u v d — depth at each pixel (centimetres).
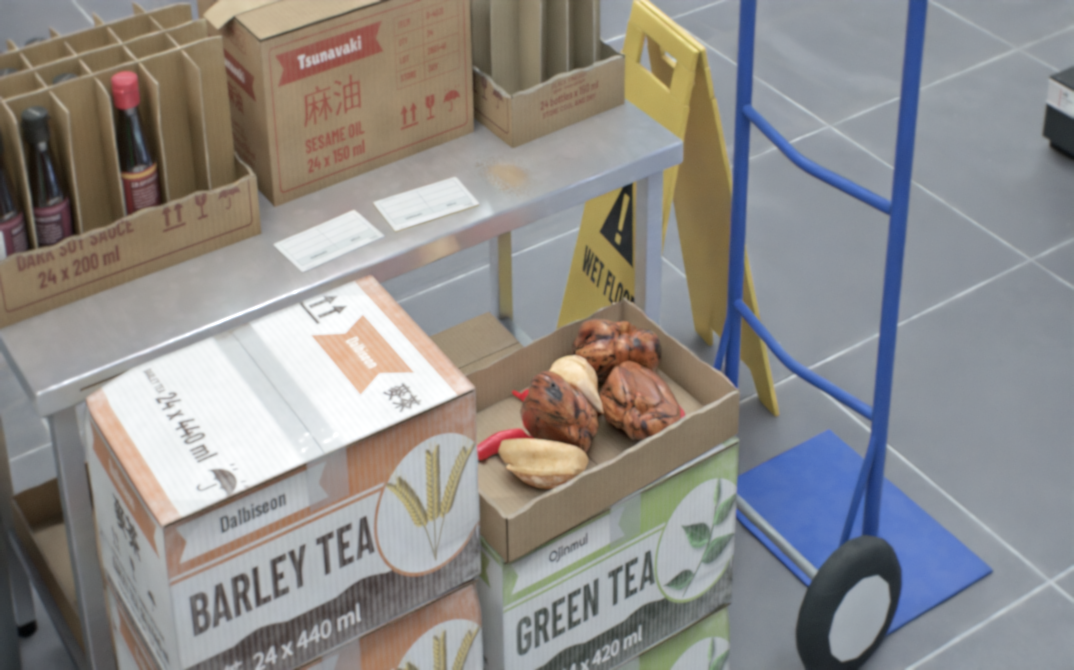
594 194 239.1
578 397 214.5
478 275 344.3
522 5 242.1
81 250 214.0
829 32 425.9
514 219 232.6
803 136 385.9
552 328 329.5
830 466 295.0
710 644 237.3
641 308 256.9
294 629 192.2
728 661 240.9
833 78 407.0
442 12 237.3
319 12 228.2
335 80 231.3
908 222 356.7
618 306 238.9
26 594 264.6
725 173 283.2
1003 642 262.7
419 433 192.0
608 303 295.5
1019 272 341.5
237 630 187.6
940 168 373.5
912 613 267.0
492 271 296.5
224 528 181.5
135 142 214.0
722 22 431.4
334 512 189.2
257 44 223.3
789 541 280.4
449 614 205.2
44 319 213.2
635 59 286.7
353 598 195.4
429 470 194.8
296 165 232.6
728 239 293.6
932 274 341.5
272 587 188.1
